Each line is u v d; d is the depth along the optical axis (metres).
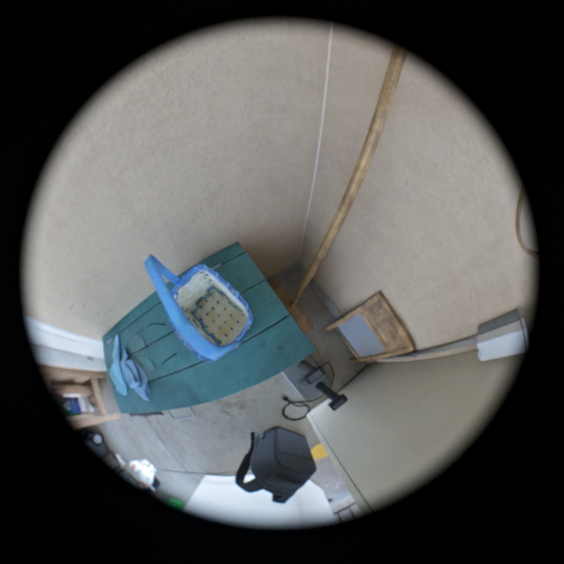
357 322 0.543
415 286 0.266
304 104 0.151
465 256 0.090
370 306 0.452
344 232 0.452
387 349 0.405
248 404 0.531
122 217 0.147
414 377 0.213
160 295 0.136
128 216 0.160
